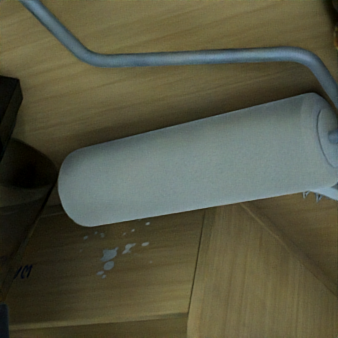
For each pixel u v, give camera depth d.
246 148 0.356
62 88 0.405
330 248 0.519
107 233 0.476
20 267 0.504
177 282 0.416
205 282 0.405
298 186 0.354
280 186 0.356
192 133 0.381
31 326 0.466
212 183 0.369
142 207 0.399
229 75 0.372
